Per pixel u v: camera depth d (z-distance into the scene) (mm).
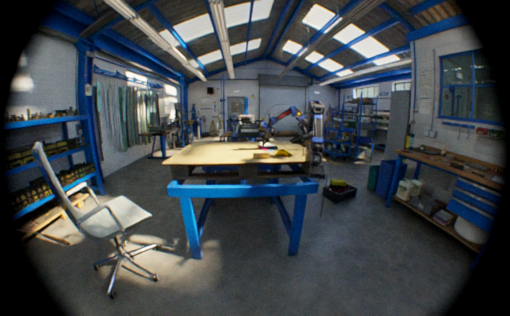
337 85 8336
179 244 1419
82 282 739
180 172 1207
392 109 2481
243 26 4377
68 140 1542
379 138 6023
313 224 1769
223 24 2643
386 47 3637
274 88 8915
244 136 3000
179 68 6052
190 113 8859
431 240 1155
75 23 1446
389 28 2862
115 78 3037
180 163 1136
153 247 1285
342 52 5119
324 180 3022
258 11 3831
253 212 2046
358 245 1357
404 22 2230
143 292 850
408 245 1196
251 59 8089
